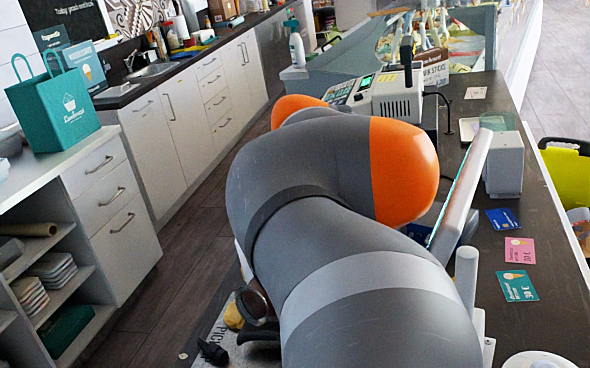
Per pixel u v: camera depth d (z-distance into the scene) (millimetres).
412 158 448
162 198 3104
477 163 563
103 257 2230
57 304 1998
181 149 3342
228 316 904
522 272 900
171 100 3232
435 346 267
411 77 1325
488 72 2004
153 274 2726
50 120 2038
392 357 255
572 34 5716
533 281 875
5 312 1817
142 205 2527
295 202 386
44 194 2066
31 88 1977
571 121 3594
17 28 2480
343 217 361
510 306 831
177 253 2902
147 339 2272
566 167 2320
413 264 312
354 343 264
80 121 2205
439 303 290
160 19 4044
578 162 2301
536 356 703
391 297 284
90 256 2196
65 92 2121
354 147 440
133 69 3484
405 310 277
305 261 335
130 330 2350
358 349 260
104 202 2245
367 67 2362
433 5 3279
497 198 1137
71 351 2099
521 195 1134
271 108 5165
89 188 2152
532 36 4365
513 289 864
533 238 985
